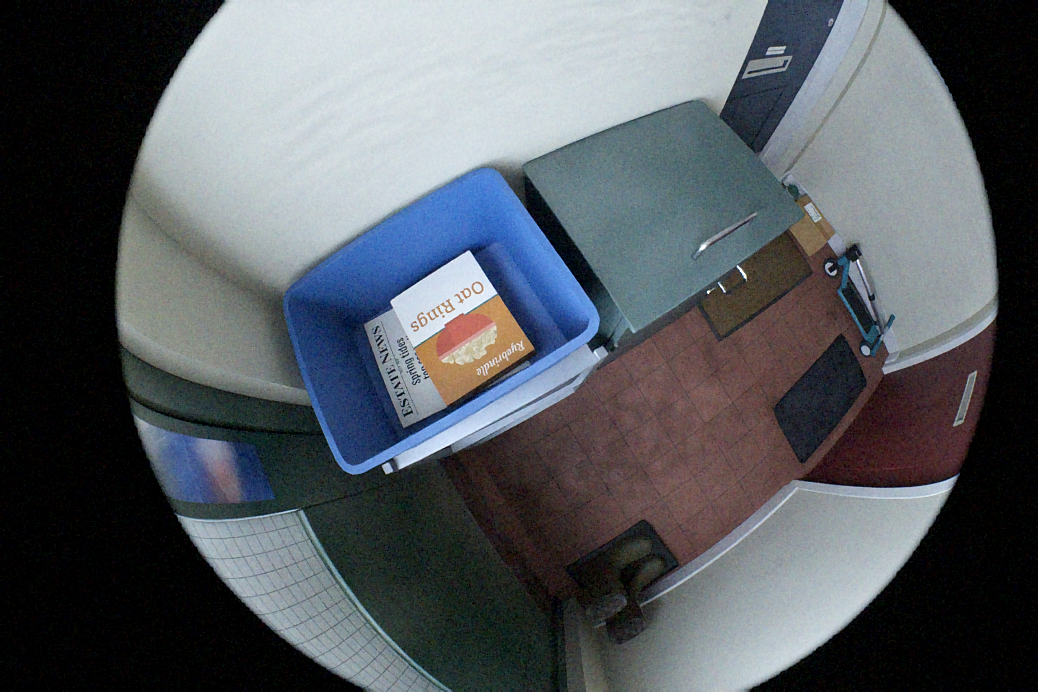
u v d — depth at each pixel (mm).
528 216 464
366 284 527
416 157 421
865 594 251
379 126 345
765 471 1200
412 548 544
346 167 364
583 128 551
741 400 1307
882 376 1308
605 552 1093
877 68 741
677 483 1203
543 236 454
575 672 526
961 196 580
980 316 550
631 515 1165
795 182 1590
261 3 123
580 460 1241
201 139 186
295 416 447
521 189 615
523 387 576
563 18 336
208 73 135
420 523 648
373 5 213
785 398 1291
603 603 827
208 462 211
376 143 363
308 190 352
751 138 1361
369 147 361
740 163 550
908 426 775
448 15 268
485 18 293
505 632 558
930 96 508
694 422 1283
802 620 381
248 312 379
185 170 190
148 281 162
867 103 918
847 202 1326
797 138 1356
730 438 1256
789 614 451
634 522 1155
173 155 160
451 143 435
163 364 182
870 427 1050
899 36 457
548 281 505
